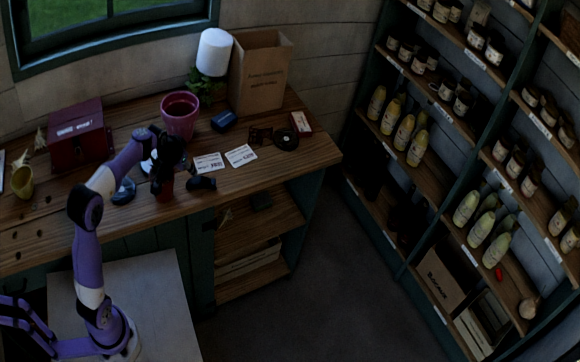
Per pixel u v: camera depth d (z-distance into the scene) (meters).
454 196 1.574
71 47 0.980
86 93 1.113
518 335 1.352
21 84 0.890
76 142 0.920
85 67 1.048
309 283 1.944
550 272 1.342
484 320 1.731
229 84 1.313
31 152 0.964
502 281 1.419
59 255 0.795
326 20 1.576
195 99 1.143
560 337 0.947
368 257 2.145
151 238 1.030
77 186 0.505
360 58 1.884
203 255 1.257
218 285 1.710
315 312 1.831
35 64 0.885
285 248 1.859
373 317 1.873
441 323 1.778
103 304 0.594
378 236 2.162
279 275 1.830
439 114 1.879
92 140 0.965
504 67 1.290
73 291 0.796
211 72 1.182
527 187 1.190
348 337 1.766
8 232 0.747
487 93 1.552
